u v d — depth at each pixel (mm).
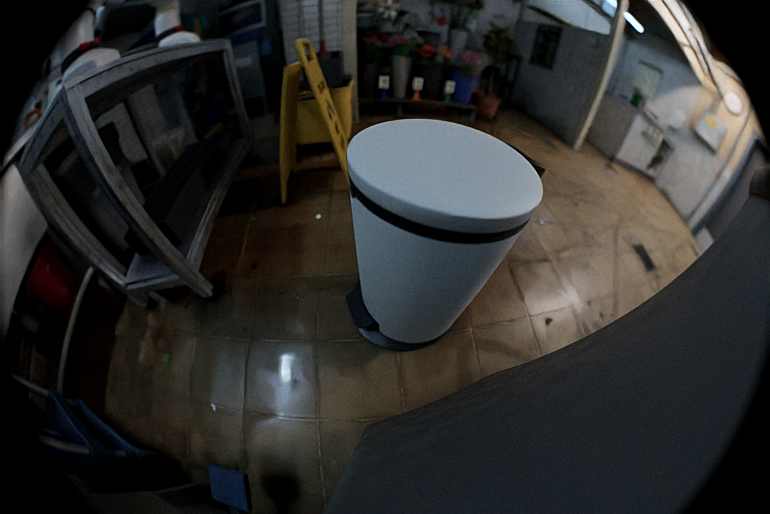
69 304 224
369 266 328
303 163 1012
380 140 251
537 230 789
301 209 804
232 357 471
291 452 350
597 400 61
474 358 505
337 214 790
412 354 513
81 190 277
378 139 253
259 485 279
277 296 589
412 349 512
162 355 427
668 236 928
